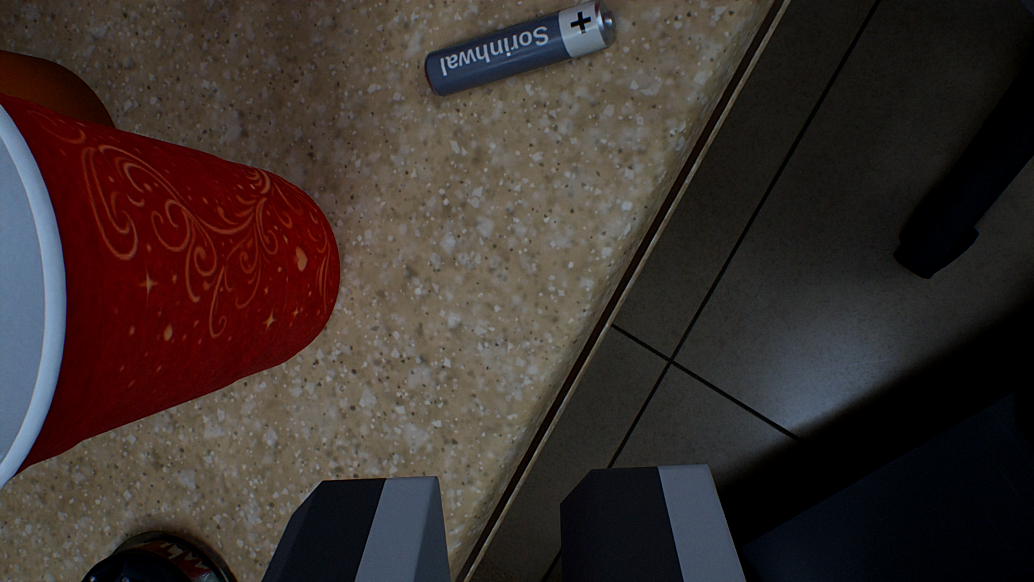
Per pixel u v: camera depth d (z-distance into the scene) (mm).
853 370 954
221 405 268
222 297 197
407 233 245
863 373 951
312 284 236
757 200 975
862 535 776
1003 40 890
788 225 966
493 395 240
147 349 178
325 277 242
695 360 1007
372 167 247
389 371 249
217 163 217
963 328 917
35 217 144
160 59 268
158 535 275
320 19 250
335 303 254
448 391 244
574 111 228
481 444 242
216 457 270
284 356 243
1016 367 741
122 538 284
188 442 273
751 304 984
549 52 220
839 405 960
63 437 169
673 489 57
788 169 963
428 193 242
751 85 970
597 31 215
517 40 221
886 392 944
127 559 265
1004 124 783
